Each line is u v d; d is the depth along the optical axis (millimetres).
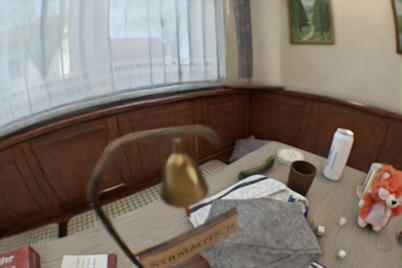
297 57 962
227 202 301
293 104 1054
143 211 353
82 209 662
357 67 643
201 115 1055
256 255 211
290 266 190
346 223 246
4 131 333
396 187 148
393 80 464
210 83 1040
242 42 948
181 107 937
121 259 223
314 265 185
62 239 226
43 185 507
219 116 1164
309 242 207
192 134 125
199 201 125
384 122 545
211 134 135
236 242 225
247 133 1456
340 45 681
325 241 225
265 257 207
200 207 333
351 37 598
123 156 784
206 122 1096
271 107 1212
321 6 649
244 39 939
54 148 532
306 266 185
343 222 240
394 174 162
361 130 686
